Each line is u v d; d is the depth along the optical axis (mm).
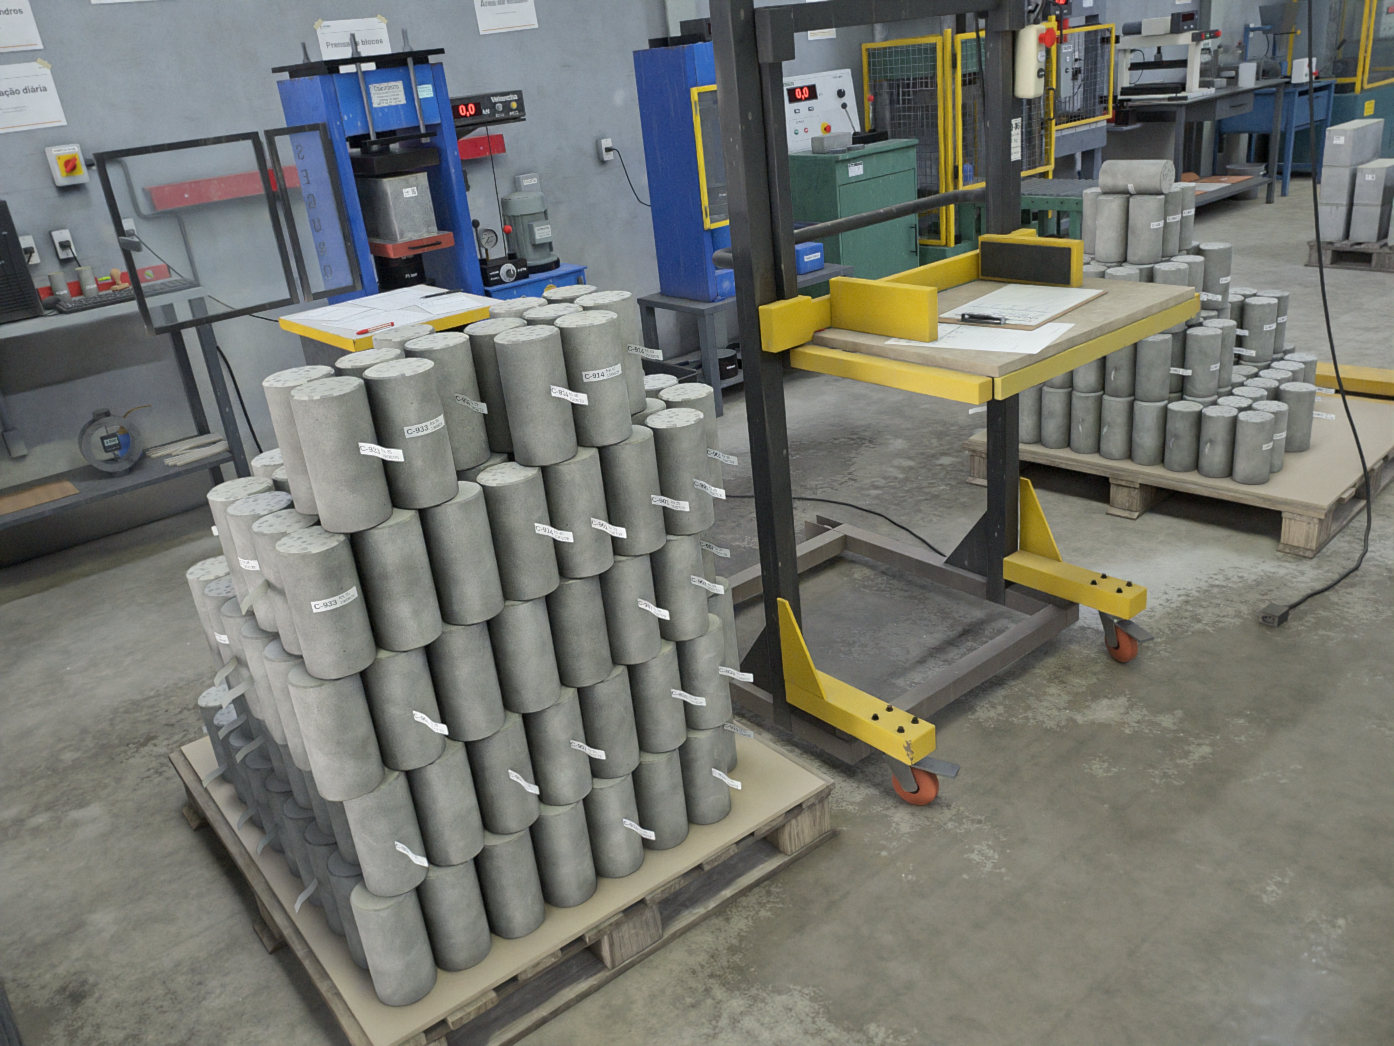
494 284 4008
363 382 1562
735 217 2193
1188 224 3598
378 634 1674
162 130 4211
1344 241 6249
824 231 2500
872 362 2132
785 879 2238
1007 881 2169
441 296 3479
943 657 2947
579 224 5445
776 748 2402
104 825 2645
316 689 1606
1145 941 1997
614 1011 1978
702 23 4576
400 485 1629
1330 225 6260
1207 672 2753
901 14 2264
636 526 1874
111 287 4022
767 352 2283
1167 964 1945
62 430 4242
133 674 3331
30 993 2167
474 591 1708
